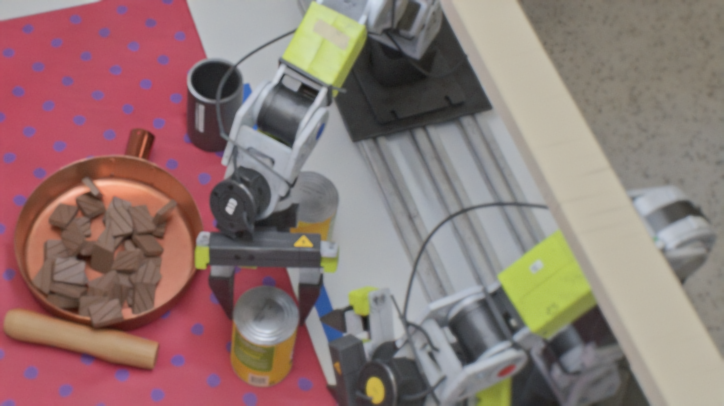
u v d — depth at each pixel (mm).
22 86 1873
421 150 1797
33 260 1705
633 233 682
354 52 1484
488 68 745
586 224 685
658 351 644
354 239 1740
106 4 1967
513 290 1308
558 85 738
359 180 1795
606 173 704
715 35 2950
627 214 689
